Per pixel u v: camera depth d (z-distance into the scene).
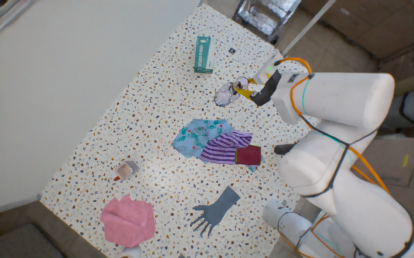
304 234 0.620
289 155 0.306
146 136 0.978
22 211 1.497
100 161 0.933
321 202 0.272
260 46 1.151
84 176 0.910
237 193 0.950
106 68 0.784
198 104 1.037
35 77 0.517
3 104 0.477
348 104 0.264
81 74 0.675
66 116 0.735
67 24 0.508
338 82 0.282
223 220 0.916
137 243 0.823
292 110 0.371
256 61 1.124
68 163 0.917
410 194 1.049
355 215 0.248
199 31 1.141
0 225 1.458
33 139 0.645
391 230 0.226
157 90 1.037
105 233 0.845
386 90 0.239
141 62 1.016
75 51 0.589
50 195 0.877
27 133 0.606
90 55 0.658
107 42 0.694
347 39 2.113
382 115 0.258
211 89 1.062
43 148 0.719
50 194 0.878
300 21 2.151
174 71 1.069
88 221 0.866
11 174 0.643
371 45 1.957
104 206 0.888
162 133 0.988
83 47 0.608
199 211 0.917
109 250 0.846
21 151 0.626
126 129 0.978
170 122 1.004
